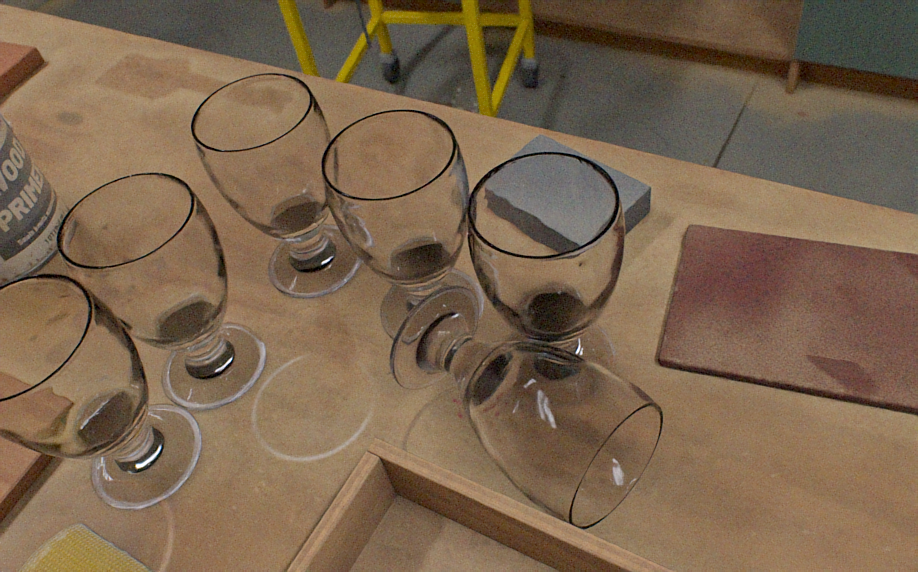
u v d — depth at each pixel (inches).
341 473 18.40
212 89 29.36
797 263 19.95
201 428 19.78
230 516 18.11
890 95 73.26
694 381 18.59
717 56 79.11
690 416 18.03
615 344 19.57
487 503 15.30
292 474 18.57
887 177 67.04
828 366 17.97
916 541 15.59
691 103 76.78
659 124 75.51
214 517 18.16
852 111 72.79
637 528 16.57
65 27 34.05
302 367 20.53
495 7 85.20
